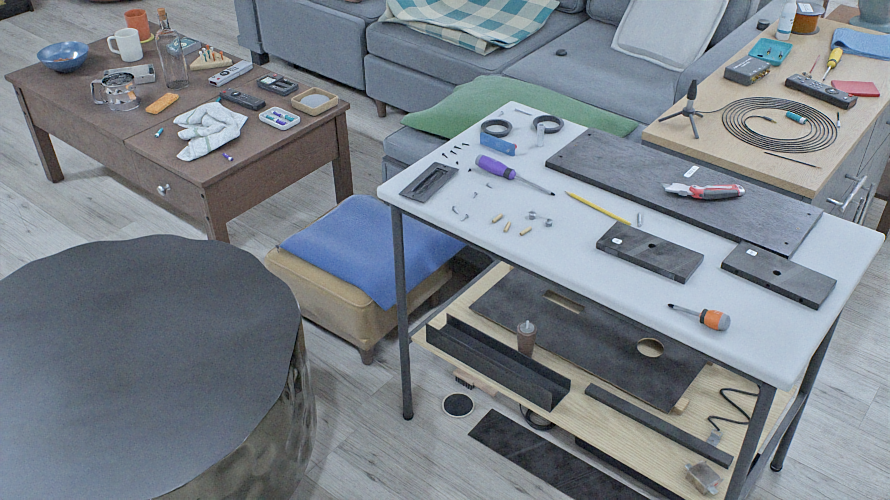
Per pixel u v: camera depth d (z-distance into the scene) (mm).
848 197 1869
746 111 1970
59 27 4280
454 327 2032
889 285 2602
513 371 1833
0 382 1726
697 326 1400
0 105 3611
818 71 2133
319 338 2439
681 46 2858
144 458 1568
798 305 1440
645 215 1656
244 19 3707
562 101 2478
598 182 1728
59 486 1520
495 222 1642
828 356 2360
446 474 2053
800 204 1653
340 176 2814
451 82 3089
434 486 2025
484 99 2490
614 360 1912
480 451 2108
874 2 2646
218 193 2392
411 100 3261
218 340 1819
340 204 2502
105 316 1884
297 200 3009
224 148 2456
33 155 3276
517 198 1708
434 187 1727
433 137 2525
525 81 2854
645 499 1985
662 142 1883
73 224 2905
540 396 1812
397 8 3114
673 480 1676
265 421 1655
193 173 2349
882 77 2103
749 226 1597
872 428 2153
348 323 2230
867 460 2073
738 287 1479
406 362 2054
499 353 1962
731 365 1359
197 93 2737
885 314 2497
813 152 1820
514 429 2158
